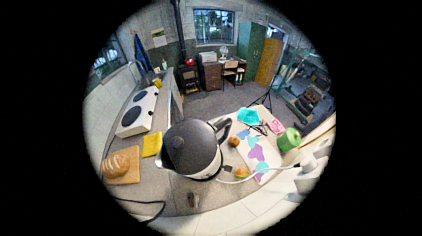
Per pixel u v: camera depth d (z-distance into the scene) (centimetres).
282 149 28.4
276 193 12.6
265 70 193.2
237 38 168.1
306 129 93.7
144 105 45.4
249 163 28.3
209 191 22.9
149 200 18.3
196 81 185.9
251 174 25.5
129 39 64.1
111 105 46.1
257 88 222.7
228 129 23.5
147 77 105.7
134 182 21.0
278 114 153.4
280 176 20.4
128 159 26.0
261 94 202.5
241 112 43.2
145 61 108.2
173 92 106.5
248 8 98.8
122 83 62.9
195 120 17.5
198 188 23.7
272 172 24.0
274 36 223.8
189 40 148.2
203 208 18.5
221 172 27.4
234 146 32.7
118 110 54.9
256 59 184.6
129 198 16.4
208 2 84.1
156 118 47.1
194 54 179.2
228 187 23.4
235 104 179.4
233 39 180.2
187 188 23.6
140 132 38.4
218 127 17.8
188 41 149.4
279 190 13.0
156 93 58.4
